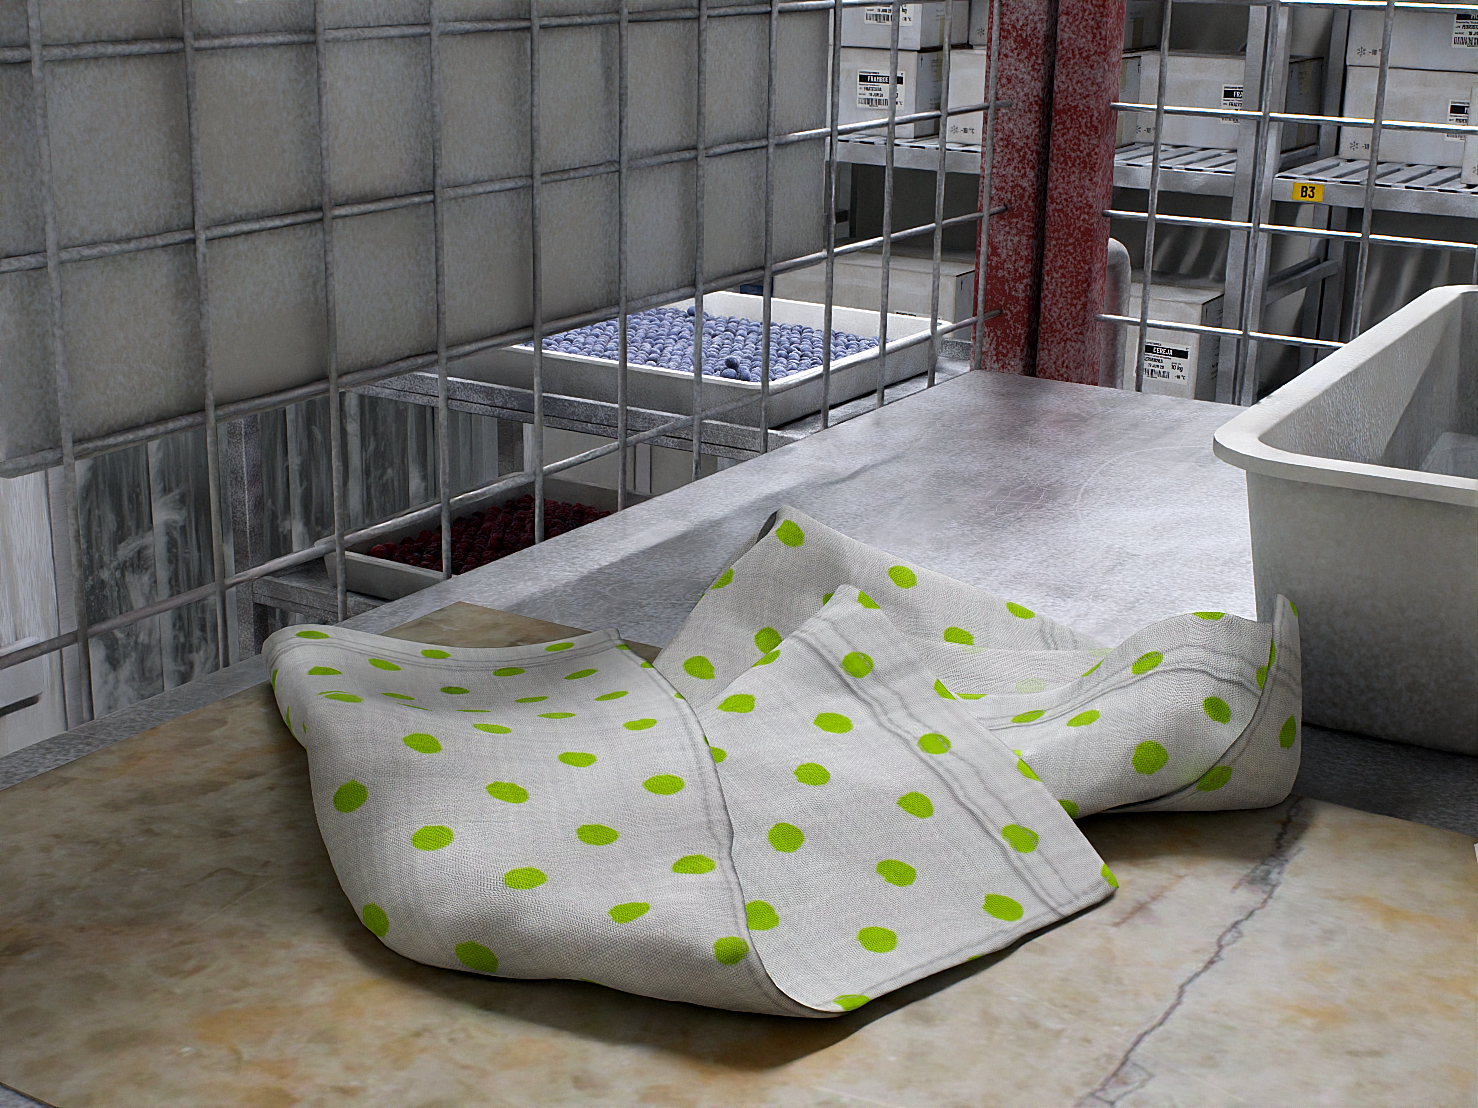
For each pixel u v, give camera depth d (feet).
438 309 2.153
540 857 1.389
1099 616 2.079
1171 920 1.451
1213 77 12.415
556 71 2.285
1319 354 13.085
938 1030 1.303
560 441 15.391
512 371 7.029
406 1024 1.298
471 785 1.459
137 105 1.794
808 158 2.783
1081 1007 1.334
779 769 1.522
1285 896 1.489
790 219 2.770
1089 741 1.584
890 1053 1.276
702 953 1.281
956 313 12.851
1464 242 12.702
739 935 1.296
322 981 1.348
